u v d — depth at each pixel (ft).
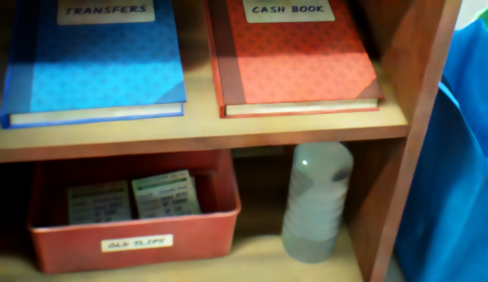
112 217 3.061
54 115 2.272
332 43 2.686
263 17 2.771
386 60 2.677
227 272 2.956
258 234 3.125
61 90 2.319
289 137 2.390
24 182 3.213
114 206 3.108
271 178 3.392
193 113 2.394
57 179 3.216
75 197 3.124
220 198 3.238
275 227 3.165
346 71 2.560
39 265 2.824
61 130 2.266
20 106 2.241
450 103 2.920
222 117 2.381
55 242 2.736
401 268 3.340
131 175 3.288
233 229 2.932
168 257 2.927
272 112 2.431
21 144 2.201
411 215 3.233
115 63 2.456
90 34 2.568
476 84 3.325
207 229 2.866
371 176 2.871
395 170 2.606
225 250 2.975
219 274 2.944
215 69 2.501
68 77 2.373
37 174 2.898
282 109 2.431
